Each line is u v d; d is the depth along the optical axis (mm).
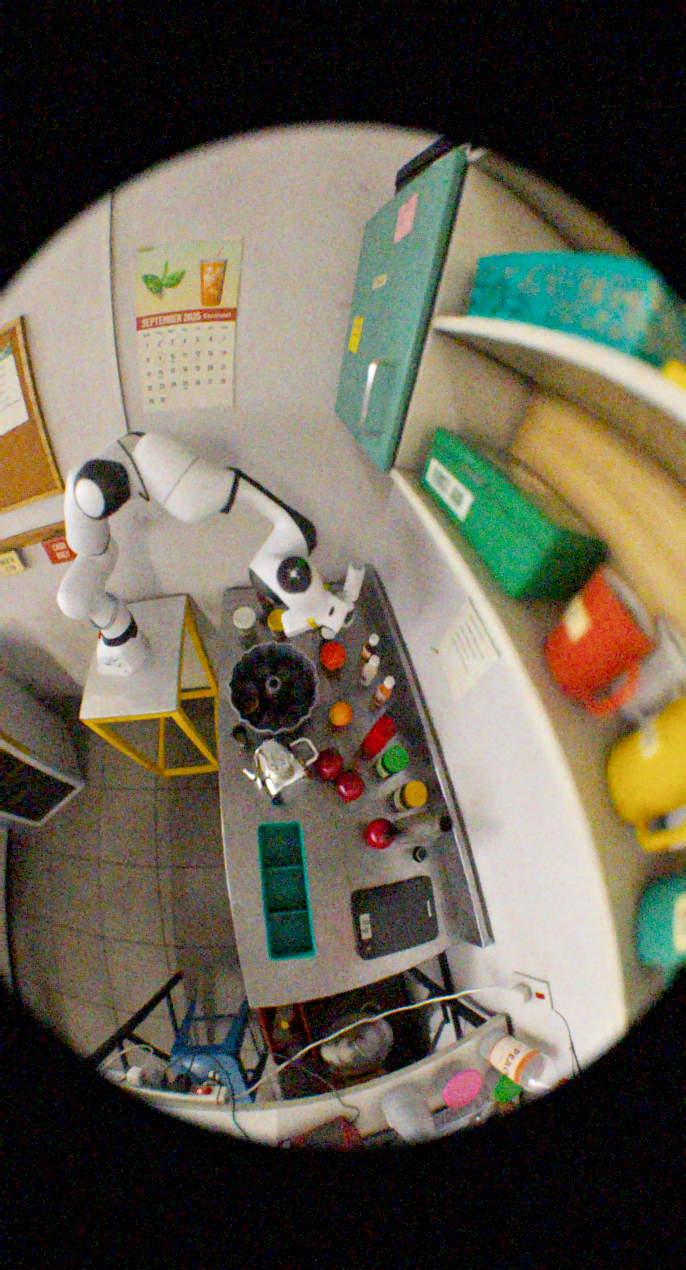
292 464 752
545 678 202
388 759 660
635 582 217
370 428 423
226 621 936
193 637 1126
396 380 313
